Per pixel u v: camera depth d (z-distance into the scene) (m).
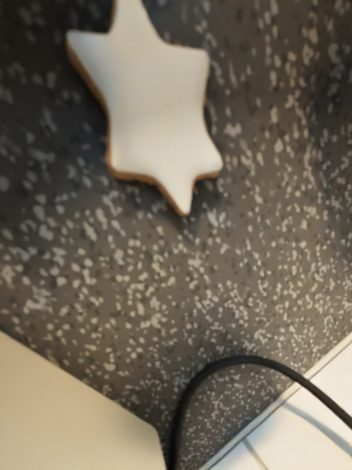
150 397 0.157
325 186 0.131
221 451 0.209
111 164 0.090
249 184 0.117
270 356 0.178
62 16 0.075
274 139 0.111
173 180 0.098
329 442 0.164
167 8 0.081
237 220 0.123
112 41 0.076
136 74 0.081
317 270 0.156
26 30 0.074
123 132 0.086
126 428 0.123
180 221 0.114
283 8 0.092
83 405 0.107
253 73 0.098
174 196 0.102
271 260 0.141
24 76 0.078
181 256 0.122
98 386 0.140
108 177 0.097
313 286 0.161
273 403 0.205
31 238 0.097
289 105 0.107
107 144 0.090
